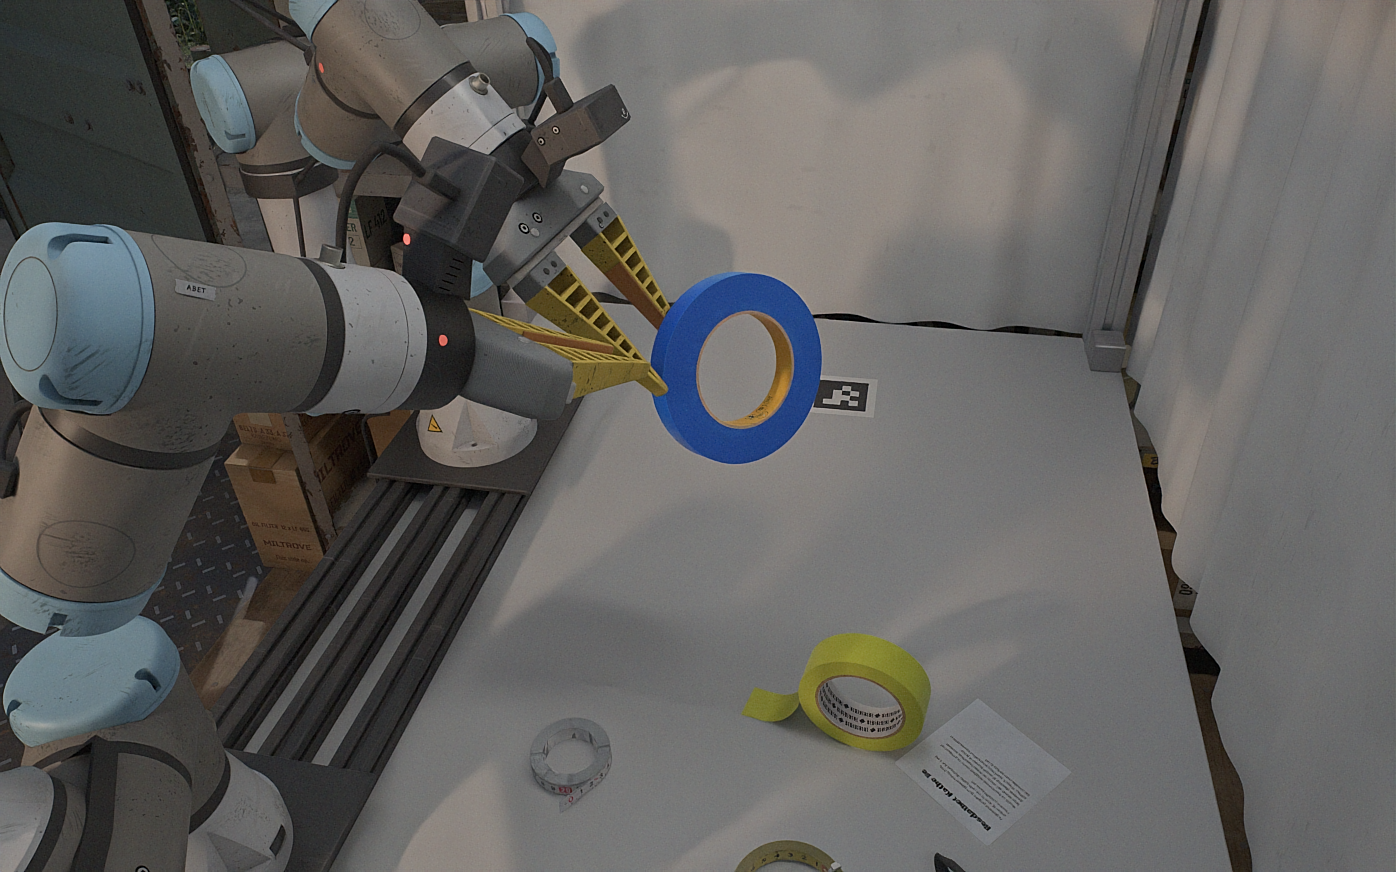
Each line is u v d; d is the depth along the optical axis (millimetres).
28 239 331
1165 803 766
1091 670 872
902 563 987
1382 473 610
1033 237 1270
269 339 368
